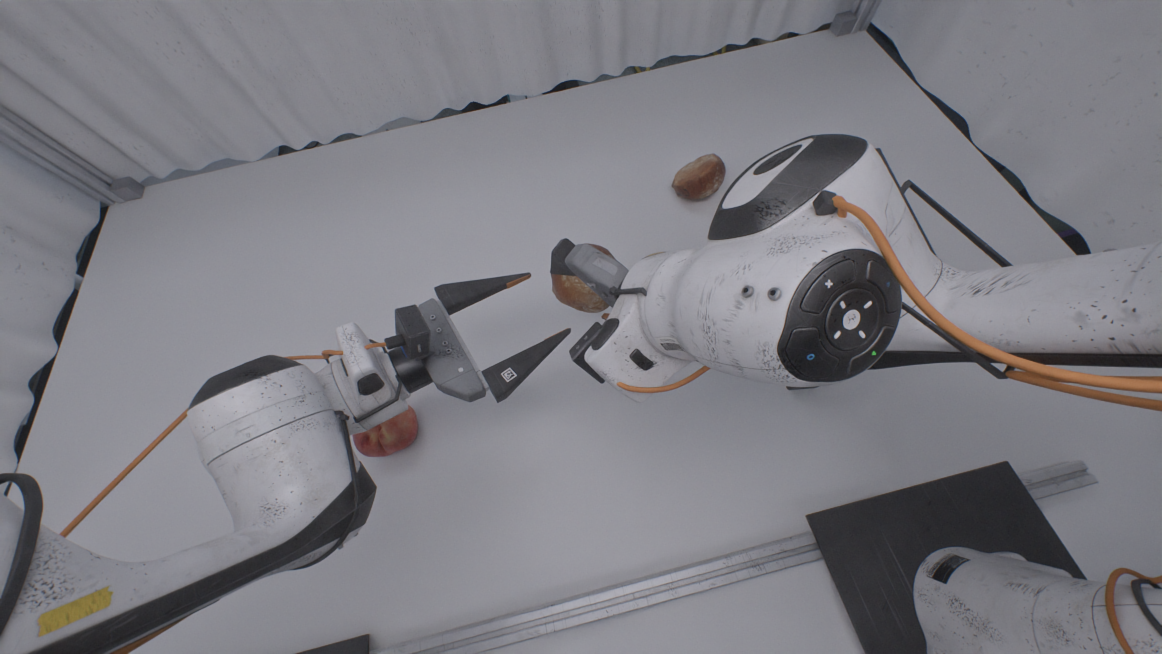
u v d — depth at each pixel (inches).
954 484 21.81
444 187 35.67
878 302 7.93
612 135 36.81
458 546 23.64
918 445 24.06
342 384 16.82
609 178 34.67
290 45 32.26
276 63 32.78
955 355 10.01
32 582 7.01
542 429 26.12
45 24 27.91
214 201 37.08
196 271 33.78
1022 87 29.43
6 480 7.96
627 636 21.26
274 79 33.48
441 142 38.11
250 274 33.22
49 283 32.49
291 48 32.48
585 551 23.04
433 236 33.45
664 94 38.59
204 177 38.54
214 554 9.93
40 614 7.02
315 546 12.52
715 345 9.39
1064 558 20.10
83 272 67.17
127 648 9.88
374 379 16.20
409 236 33.64
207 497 25.91
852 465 23.88
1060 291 8.22
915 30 36.52
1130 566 20.91
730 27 39.54
